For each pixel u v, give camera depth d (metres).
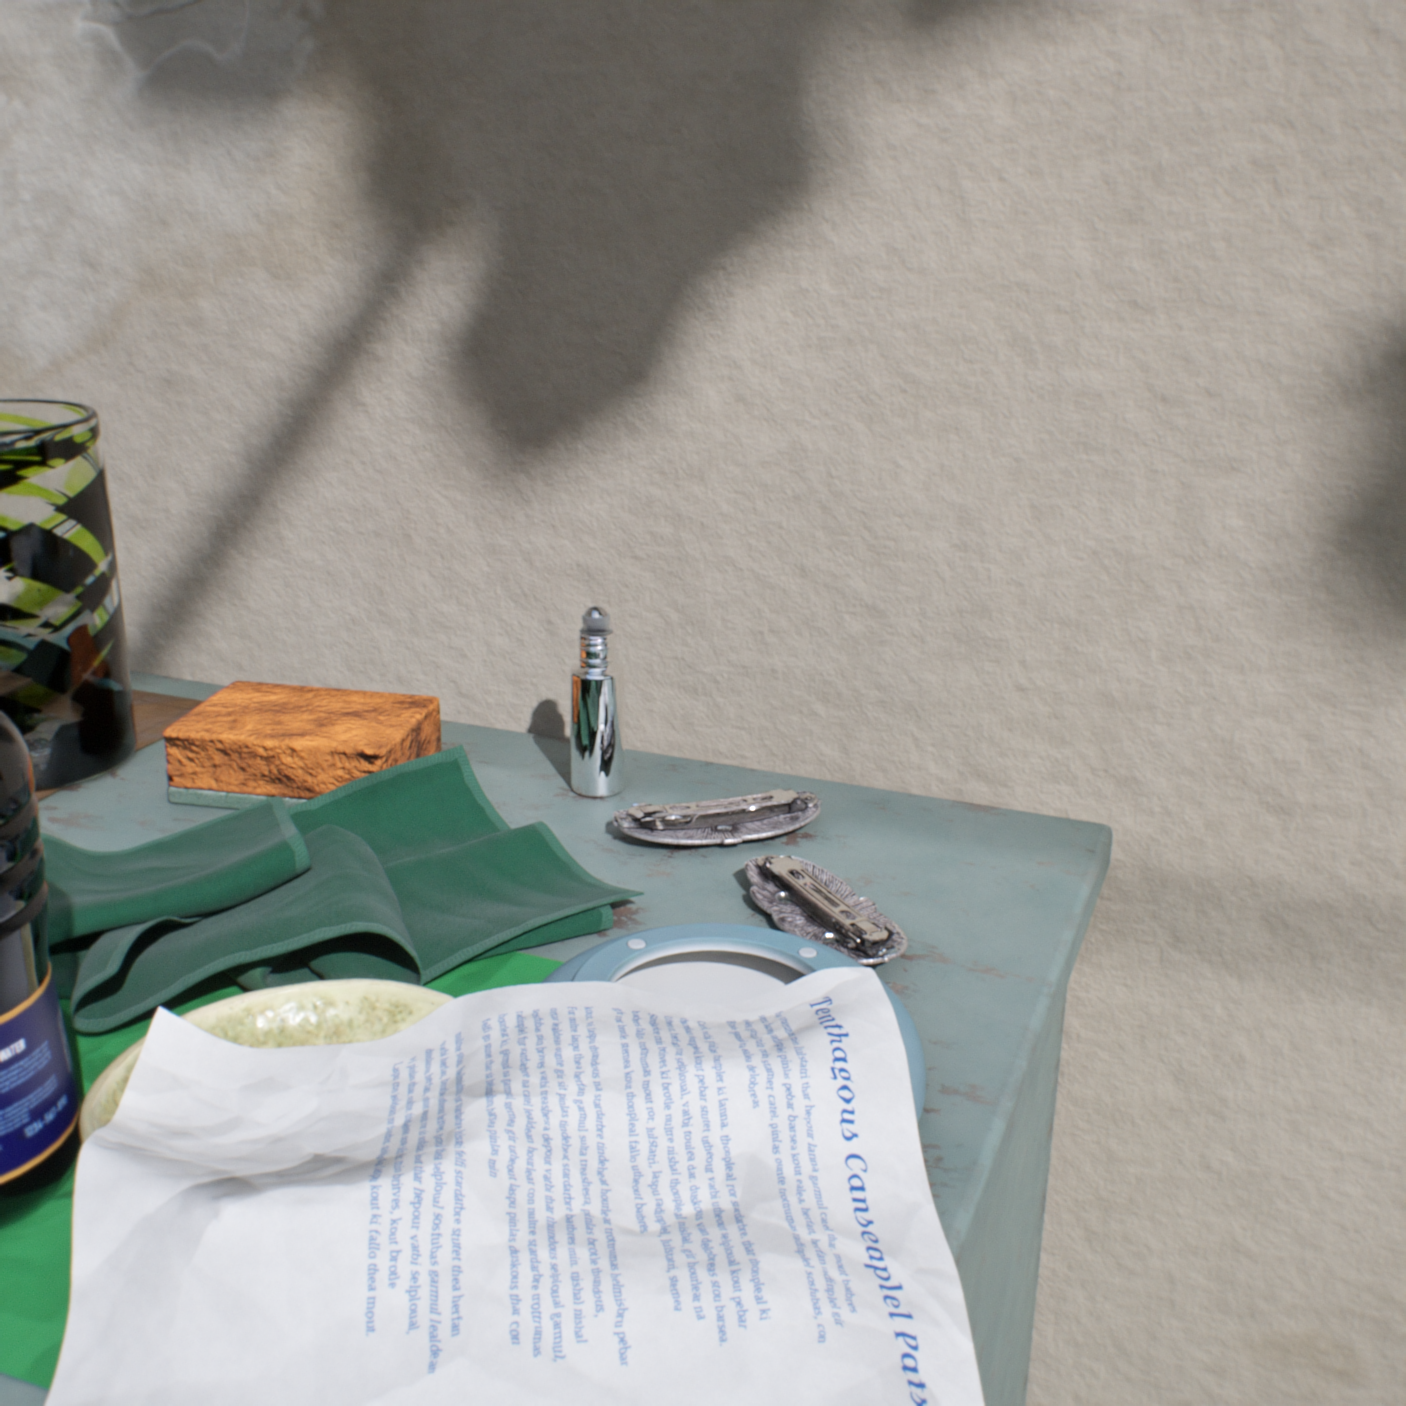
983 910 0.564
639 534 0.686
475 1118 0.394
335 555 0.746
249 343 0.726
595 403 0.674
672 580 0.687
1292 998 0.647
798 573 0.666
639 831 0.607
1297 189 0.554
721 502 0.668
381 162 0.675
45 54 0.717
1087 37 0.562
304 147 0.685
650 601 0.694
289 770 0.623
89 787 0.656
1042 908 0.566
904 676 0.663
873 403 0.631
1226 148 0.558
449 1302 0.354
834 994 0.452
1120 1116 0.691
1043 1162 0.672
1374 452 0.571
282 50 0.675
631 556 0.691
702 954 0.506
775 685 0.686
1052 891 0.579
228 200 0.707
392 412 0.711
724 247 0.633
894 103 0.593
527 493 0.699
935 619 0.650
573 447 0.684
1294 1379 0.702
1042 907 0.567
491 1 0.635
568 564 0.703
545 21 0.630
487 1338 0.349
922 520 0.639
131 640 0.807
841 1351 0.355
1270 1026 0.654
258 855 0.524
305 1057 0.442
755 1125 0.406
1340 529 0.584
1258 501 0.591
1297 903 0.634
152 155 0.713
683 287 0.644
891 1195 0.405
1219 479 0.593
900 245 0.608
